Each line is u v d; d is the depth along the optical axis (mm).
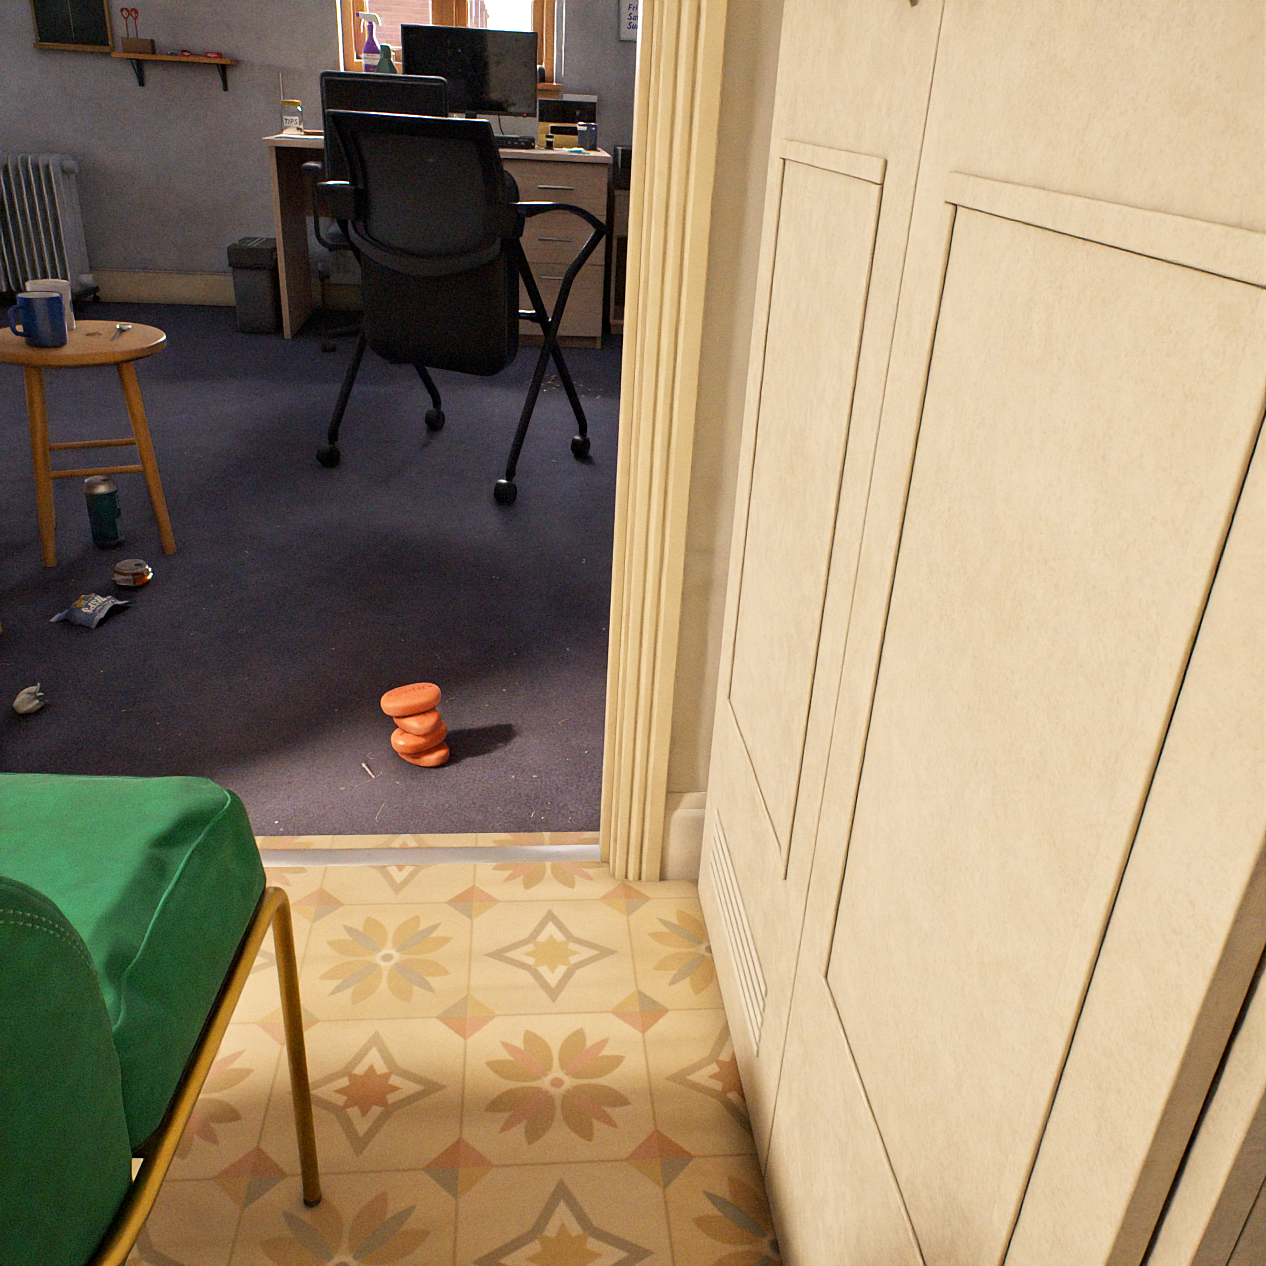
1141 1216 450
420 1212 1049
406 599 2286
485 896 1462
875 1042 752
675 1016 1289
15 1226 529
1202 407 398
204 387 3723
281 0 4539
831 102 869
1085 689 478
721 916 1293
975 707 592
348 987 1304
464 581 2384
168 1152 655
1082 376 482
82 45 4533
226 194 4839
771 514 1064
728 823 1269
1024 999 534
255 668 1988
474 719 1868
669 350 1192
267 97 4689
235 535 2552
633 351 1230
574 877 1507
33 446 2249
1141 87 438
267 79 4659
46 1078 526
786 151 996
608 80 4781
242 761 1719
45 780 824
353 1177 1079
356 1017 1263
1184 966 407
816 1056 898
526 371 4177
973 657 595
